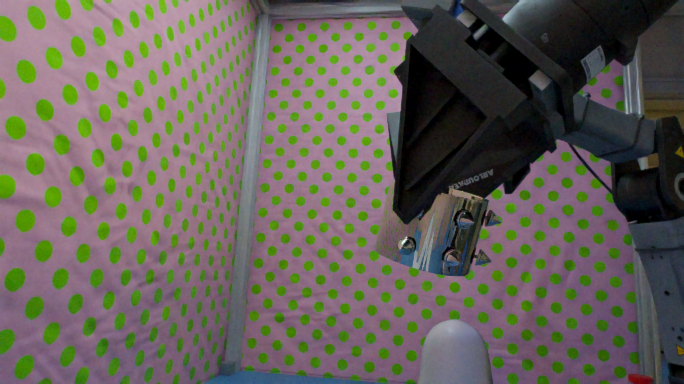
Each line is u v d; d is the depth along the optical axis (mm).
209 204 924
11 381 469
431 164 235
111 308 625
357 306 1039
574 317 974
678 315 568
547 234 1012
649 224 577
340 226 1077
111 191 618
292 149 1128
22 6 468
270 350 1047
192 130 843
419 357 1001
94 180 584
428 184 241
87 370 581
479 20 232
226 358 1028
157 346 745
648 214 589
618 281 975
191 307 860
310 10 1158
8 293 462
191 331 862
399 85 1121
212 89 923
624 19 225
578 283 985
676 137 564
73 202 548
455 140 236
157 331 743
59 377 534
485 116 223
